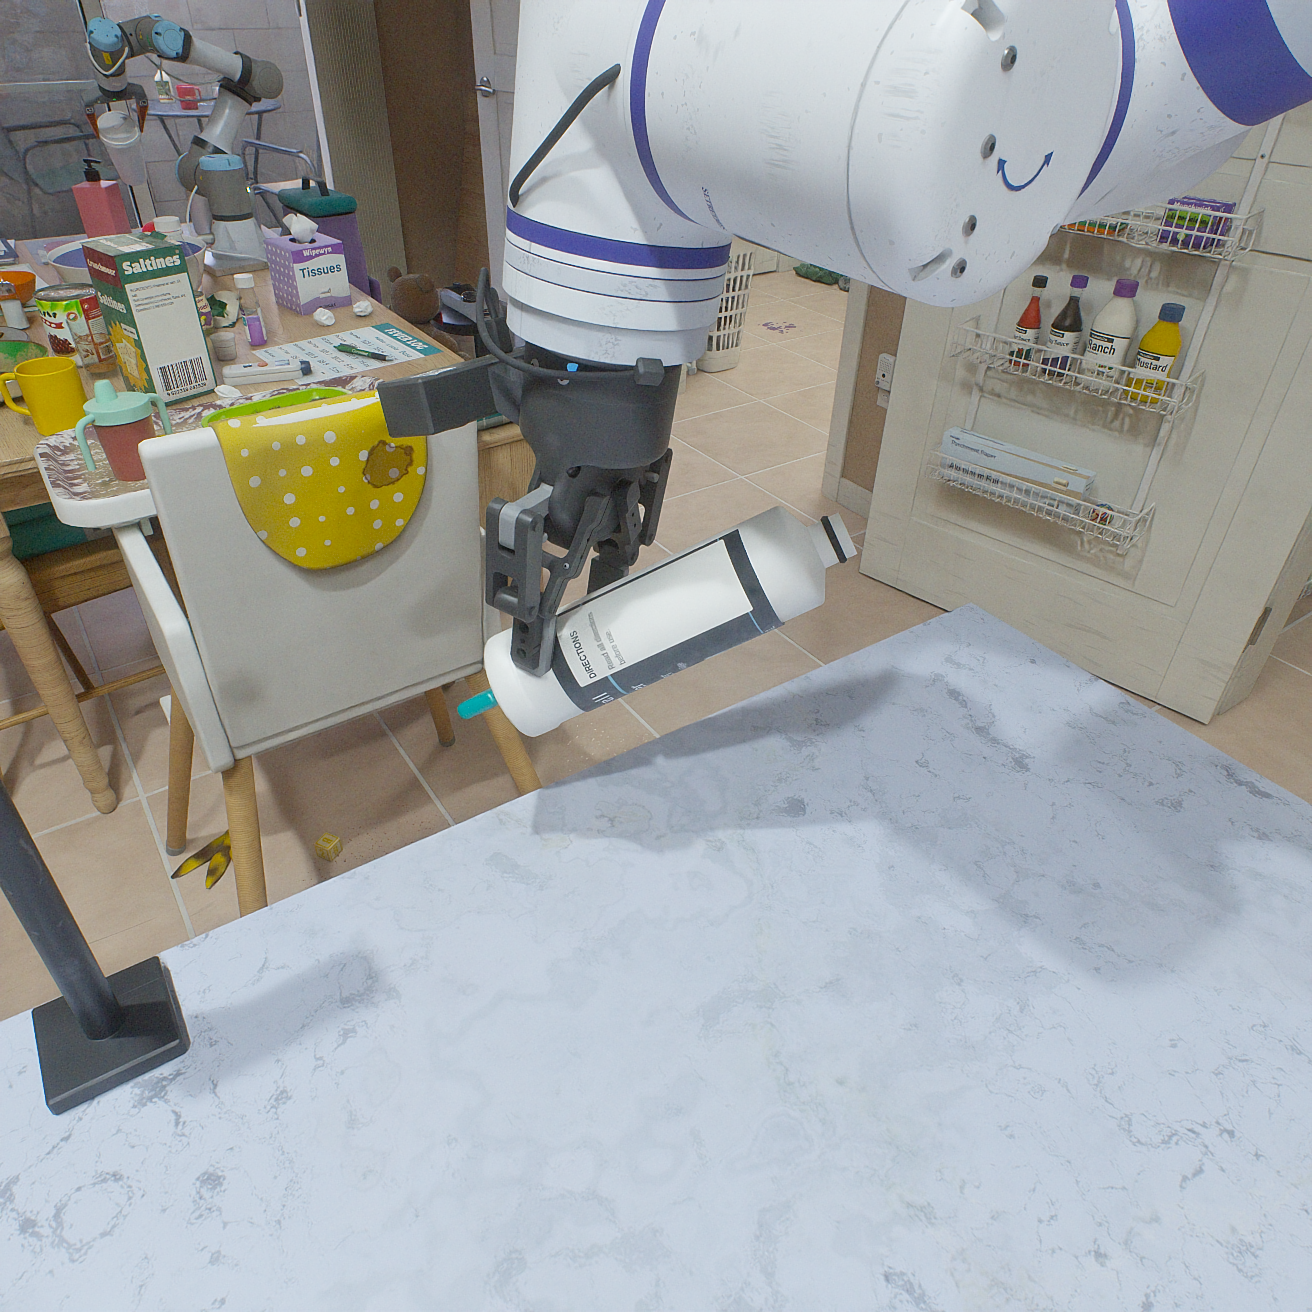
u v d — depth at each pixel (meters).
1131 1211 0.420
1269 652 2.102
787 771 0.644
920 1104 0.458
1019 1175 0.432
